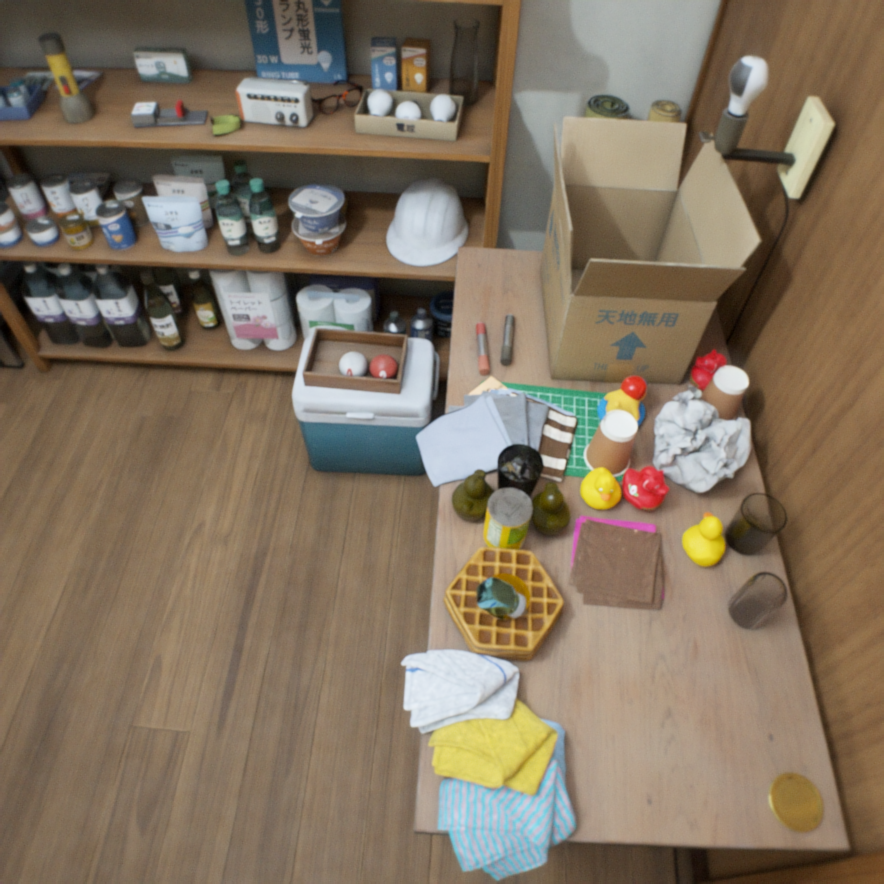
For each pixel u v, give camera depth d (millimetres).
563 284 1319
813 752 999
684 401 1321
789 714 1034
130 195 1993
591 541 1202
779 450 1316
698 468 1236
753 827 936
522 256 1690
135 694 1753
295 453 2235
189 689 1766
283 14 1722
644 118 1979
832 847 920
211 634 1859
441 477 1278
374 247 2039
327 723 1726
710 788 968
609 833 931
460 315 1556
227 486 2151
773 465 1338
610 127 1422
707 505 1263
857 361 1065
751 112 1527
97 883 1489
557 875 1531
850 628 1034
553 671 1070
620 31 1786
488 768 920
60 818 1567
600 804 954
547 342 1502
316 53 1802
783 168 1272
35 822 1559
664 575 1175
